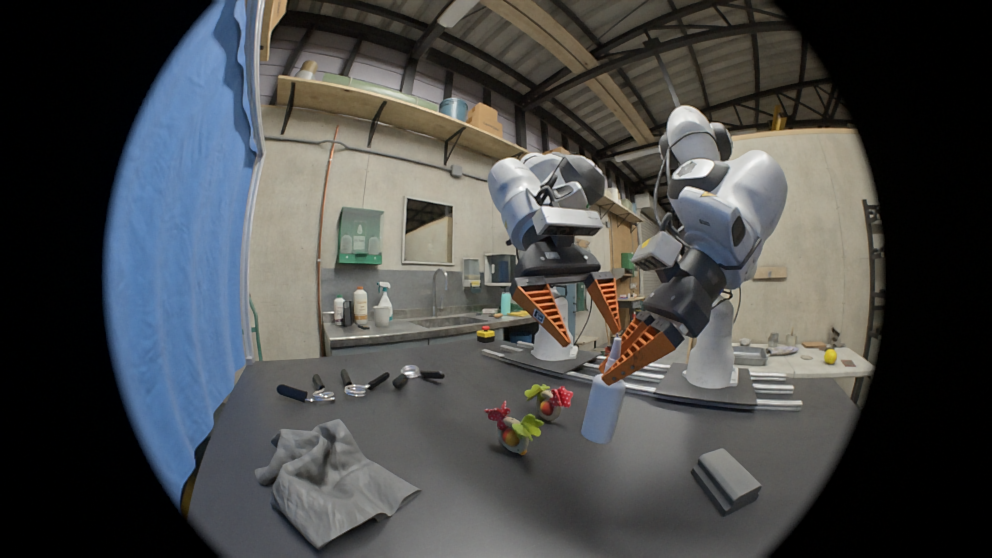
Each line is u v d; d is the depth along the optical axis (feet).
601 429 0.776
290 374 2.172
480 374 2.793
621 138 12.619
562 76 7.662
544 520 0.771
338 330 4.104
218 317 1.394
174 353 0.626
